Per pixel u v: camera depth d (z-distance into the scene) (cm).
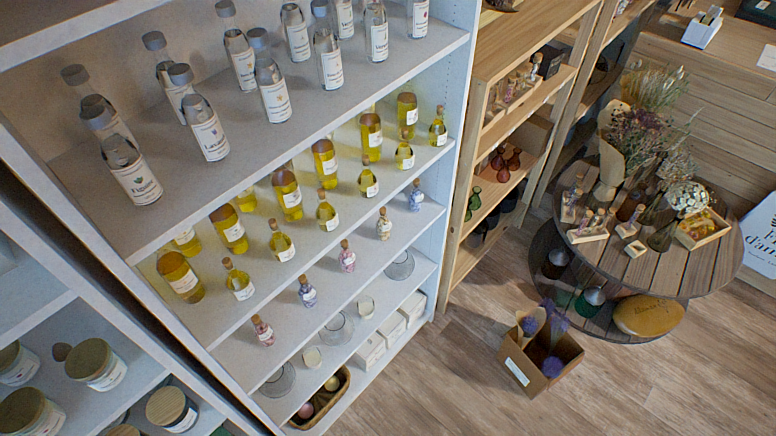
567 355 169.8
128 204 58.2
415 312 175.6
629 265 158.6
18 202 46.3
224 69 79.1
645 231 168.5
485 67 104.1
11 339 46.2
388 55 81.1
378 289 149.2
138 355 71.2
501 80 122.6
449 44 83.4
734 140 169.5
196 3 68.7
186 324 77.9
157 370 69.6
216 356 101.6
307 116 69.7
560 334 167.5
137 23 63.6
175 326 65.0
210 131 57.7
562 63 153.5
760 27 172.7
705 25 155.1
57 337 73.3
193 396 96.2
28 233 41.3
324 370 131.5
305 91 74.1
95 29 36.8
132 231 55.2
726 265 157.9
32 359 67.3
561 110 166.2
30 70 56.4
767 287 195.8
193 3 68.4
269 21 80.9
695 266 157.8
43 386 67.9
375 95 73.8
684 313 183.2
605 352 183.3
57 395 67.0
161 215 56.9
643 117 141.3
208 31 72.8
